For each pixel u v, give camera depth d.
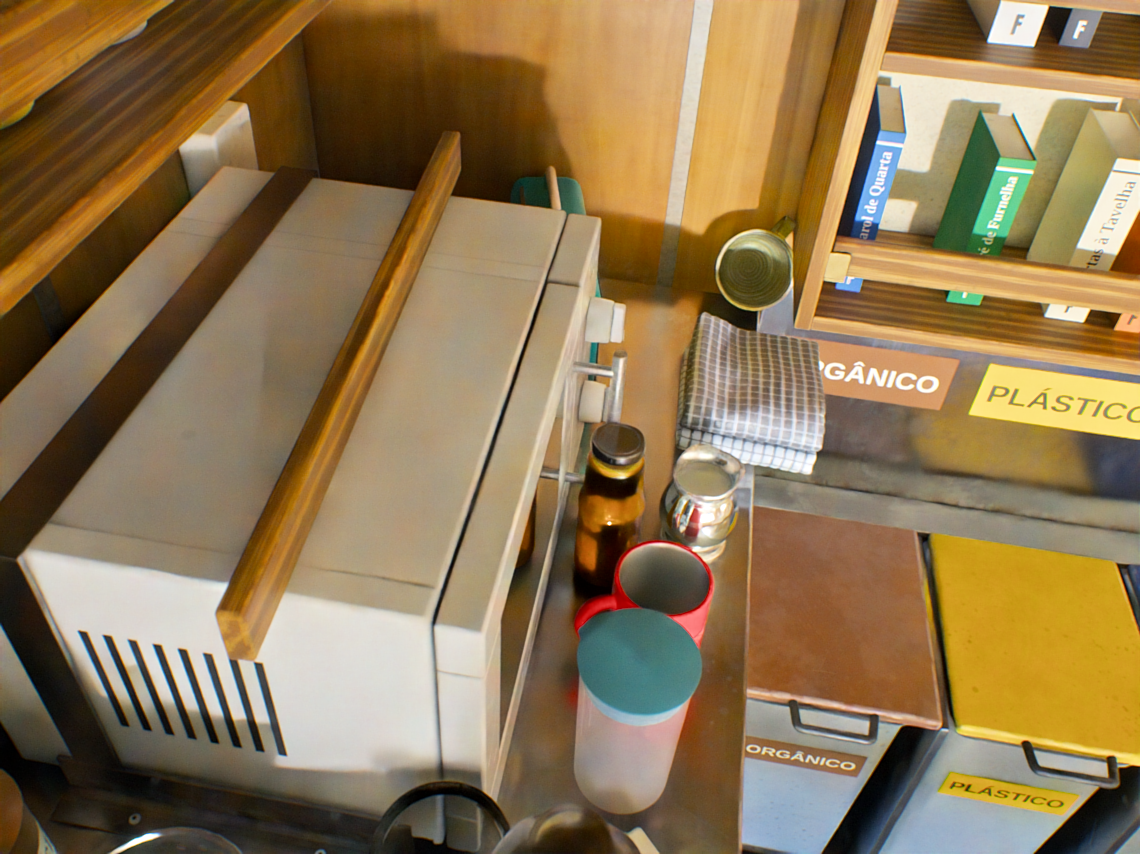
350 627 0.546
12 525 0.565
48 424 0.633
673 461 1.027
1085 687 1.239
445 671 0.559
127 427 0.635
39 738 0.702
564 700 0.807
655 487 0.997
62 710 0.656
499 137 1.229
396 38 1.168
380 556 0.565
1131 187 0.977
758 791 1.454
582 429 1.021
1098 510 1.441
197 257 0.786
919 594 1.338
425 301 0.757
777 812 1.487
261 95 1.103
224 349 0.700
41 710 0.674
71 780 0.726
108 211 0.502
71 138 0.527
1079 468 1.396
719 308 1.241
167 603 0.561
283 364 0.691
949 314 1.080
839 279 1.031
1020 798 1.341
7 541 0.556
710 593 0.779
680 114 1.168
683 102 1.158
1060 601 1.342
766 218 1.240
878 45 0.868
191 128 0.571
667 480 1.005
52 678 0.629
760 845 1.570
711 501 0.870
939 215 1.190
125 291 0.747
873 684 1.226
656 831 0.728
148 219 0.909
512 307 0.757
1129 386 1.294
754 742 1.361
